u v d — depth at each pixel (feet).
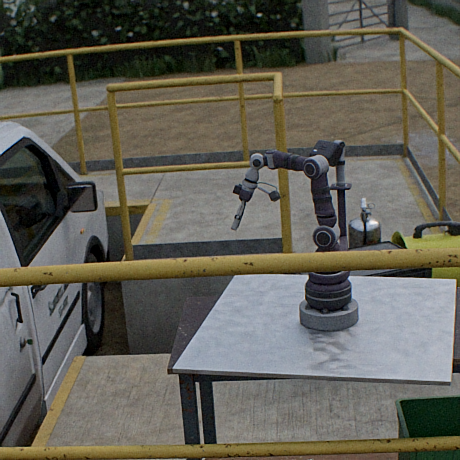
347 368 7.707
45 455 8.454
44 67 63.969
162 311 19.407
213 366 8.026
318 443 8.040
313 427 12.244
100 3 62.602
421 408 9.390
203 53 61.951
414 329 8.276
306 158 8.186
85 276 7.661
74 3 62.242
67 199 18.408
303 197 22.522
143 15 61.642
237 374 7.904
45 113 26.575
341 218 9.352
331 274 8.366
